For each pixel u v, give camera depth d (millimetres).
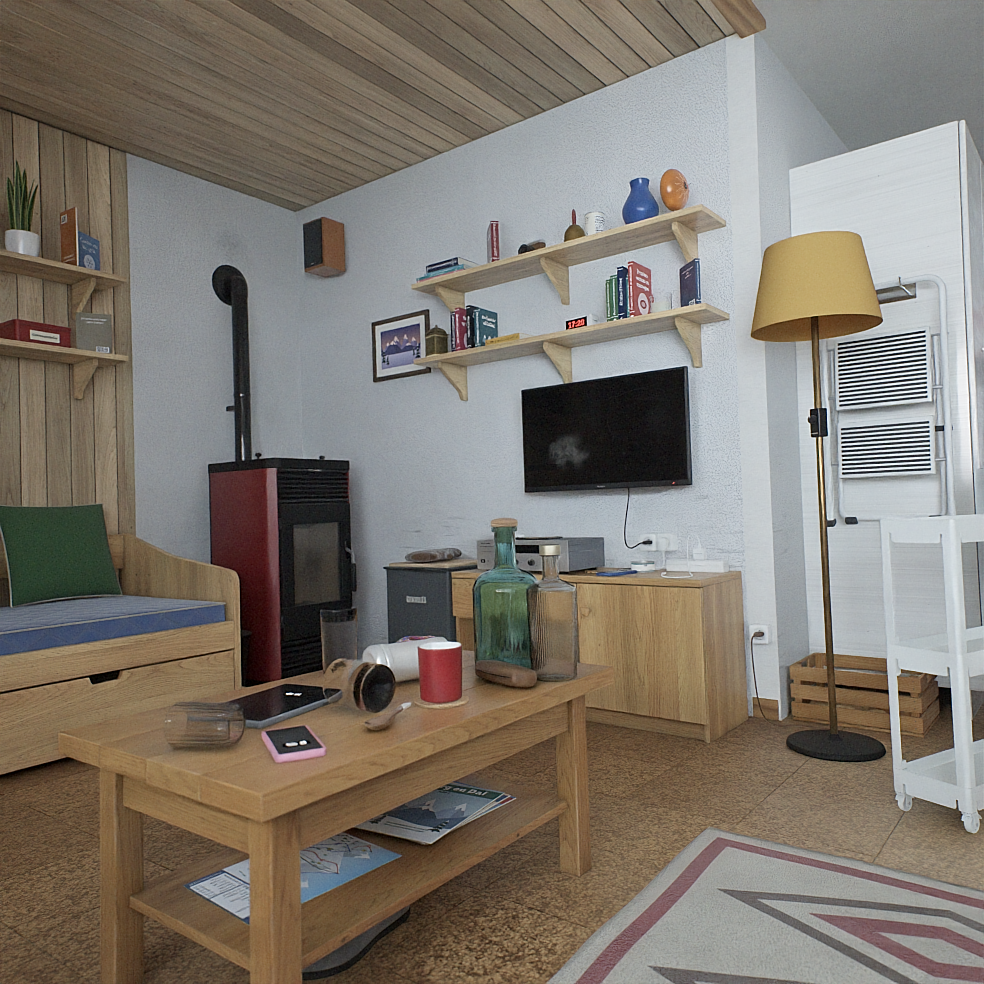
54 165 3405
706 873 1640
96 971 1381
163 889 1340
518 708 1430
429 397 3789
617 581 2713
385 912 1247
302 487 3642
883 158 2903
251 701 1445
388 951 1399
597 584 2761
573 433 3131
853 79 3233
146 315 3691
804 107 3310
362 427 4074
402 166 3872
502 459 3519
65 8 2643
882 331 2898
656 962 1332
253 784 1033
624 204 2972
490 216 3566
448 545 3711
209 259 3966
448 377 3549
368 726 1250
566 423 3151
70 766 2526
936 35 2958
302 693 1494
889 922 1441
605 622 2741
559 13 2729
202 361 3907
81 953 1439
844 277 2331
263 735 1225
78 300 3390
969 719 1820
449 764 1364
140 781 1285
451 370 3555
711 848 1756
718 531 2908
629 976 1295
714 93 2929
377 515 4004
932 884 1577
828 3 2738
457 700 1420
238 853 1467
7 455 3205
